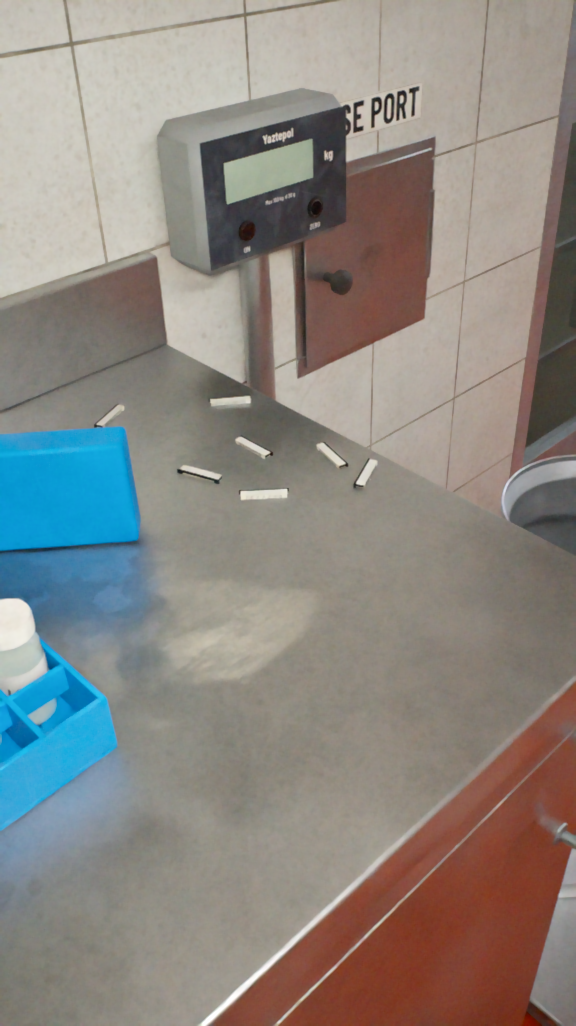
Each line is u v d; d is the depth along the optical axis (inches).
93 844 19.02
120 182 34.07
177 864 18.59
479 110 46.87
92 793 20.05
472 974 29.48
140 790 20.08
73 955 17.10
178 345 39.54
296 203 35.87
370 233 44.55
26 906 17.93
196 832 19.18
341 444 31.41
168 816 19.52
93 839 19.11
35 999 16.45
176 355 37.31
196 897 17.99
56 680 20.83
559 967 48.00
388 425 53.50
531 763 24.03
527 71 48.25
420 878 21.76
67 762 19.96
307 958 17.87
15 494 25.82
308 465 30.41
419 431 56.15
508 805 24.06
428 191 46.25
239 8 34.38
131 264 35.21
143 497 29.19
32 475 25.48
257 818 19.42
